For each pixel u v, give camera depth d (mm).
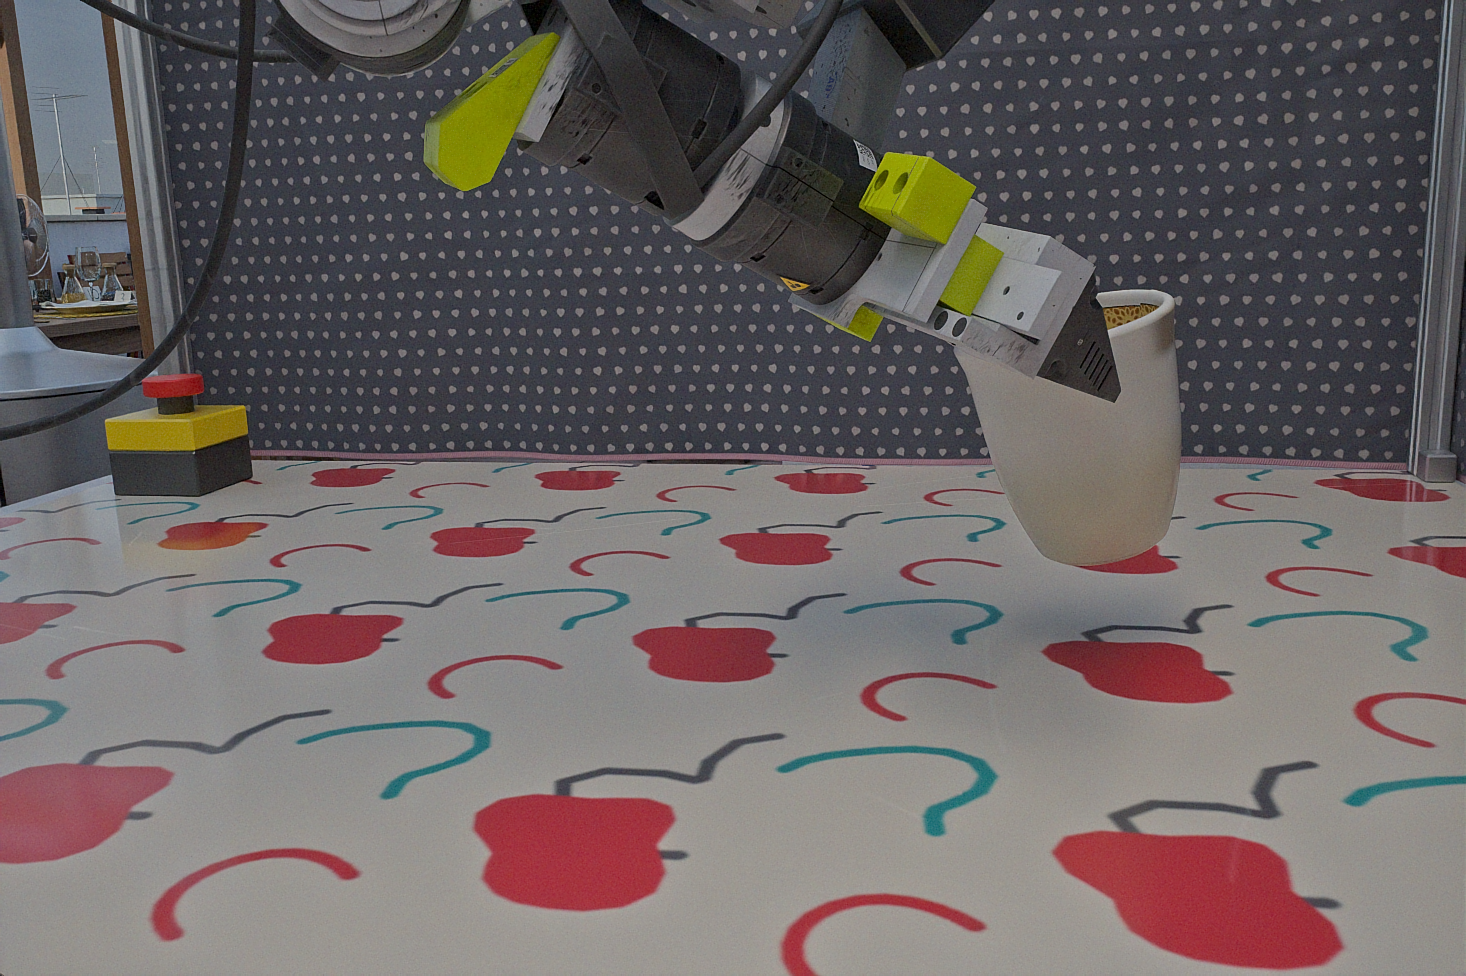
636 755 450
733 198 427
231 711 503
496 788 428
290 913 354
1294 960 317
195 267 1032
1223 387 899
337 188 987
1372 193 843
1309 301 868
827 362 938
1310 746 440
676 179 410
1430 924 331
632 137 402
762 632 577
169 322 1011
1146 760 433
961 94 878
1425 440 841
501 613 617
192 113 1006
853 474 912
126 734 484
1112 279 897
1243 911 340
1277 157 858
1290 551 680
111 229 7998
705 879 365
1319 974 311
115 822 412
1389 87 828
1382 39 824
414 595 651
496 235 979
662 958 327
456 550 738
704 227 438
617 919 346
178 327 535
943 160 889
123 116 2524
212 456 921
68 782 443
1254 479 854
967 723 469
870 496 841
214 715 500
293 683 532
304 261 1010
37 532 816
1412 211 839
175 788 436
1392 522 732
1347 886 350
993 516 777
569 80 397
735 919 344
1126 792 410
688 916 346
